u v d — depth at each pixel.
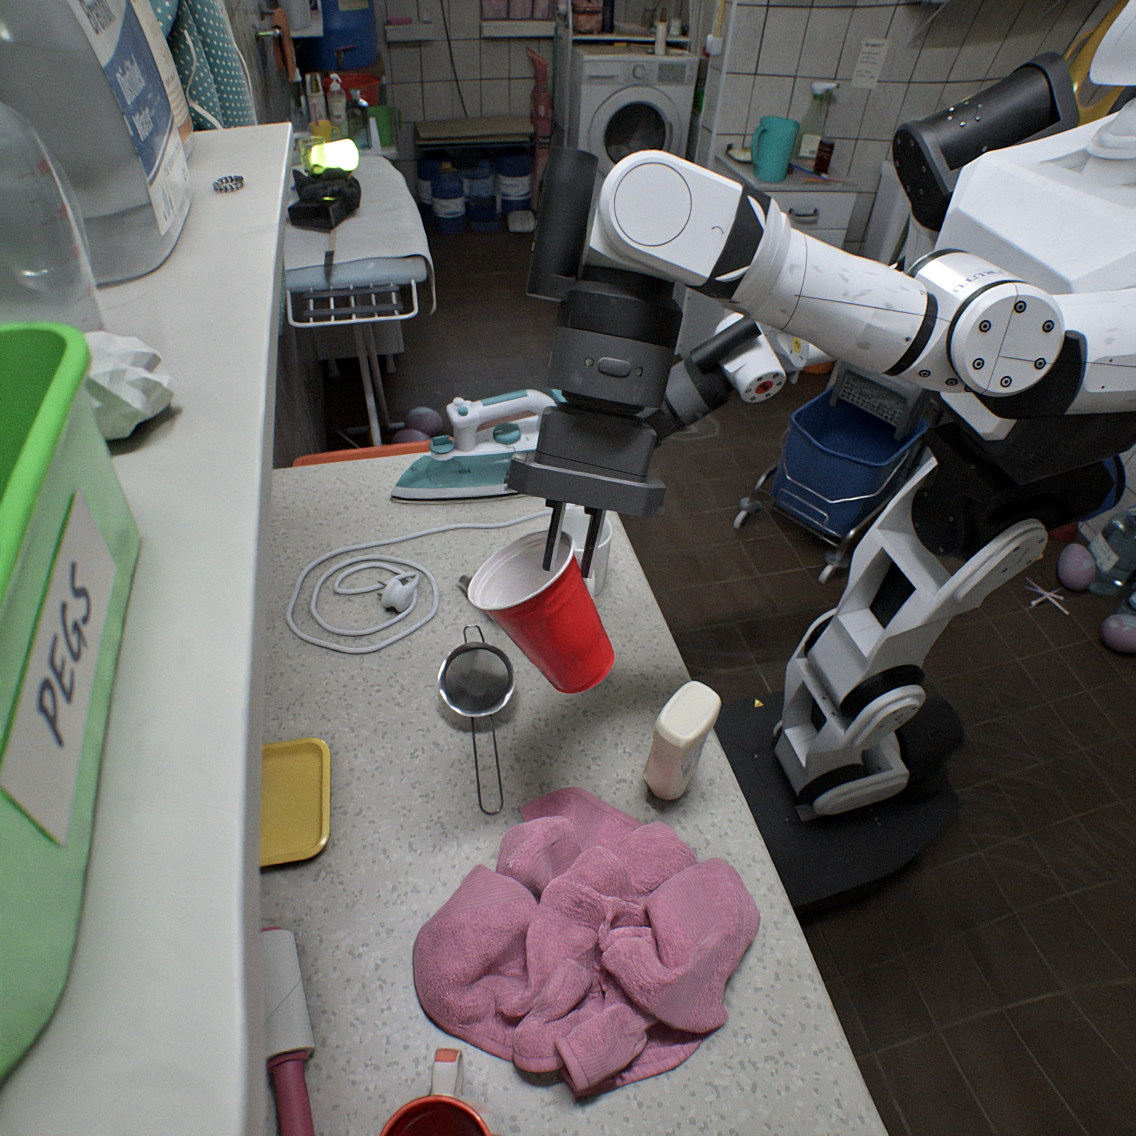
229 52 0.862
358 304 1.767
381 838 0.694
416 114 3.683
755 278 0.452
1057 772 1.729
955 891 1.523
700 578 2.141
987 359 0.455
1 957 0.128
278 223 0.433
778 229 0.447
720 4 2.112
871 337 0.482
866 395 2.005
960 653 1.983
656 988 0.542
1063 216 0.581
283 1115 0.507
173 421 0.290
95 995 0.148
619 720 0.793
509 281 3.421
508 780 0.740
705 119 2.419
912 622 0.951
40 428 0.165
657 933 0.593
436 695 0.806
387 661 0.836
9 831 0.133
